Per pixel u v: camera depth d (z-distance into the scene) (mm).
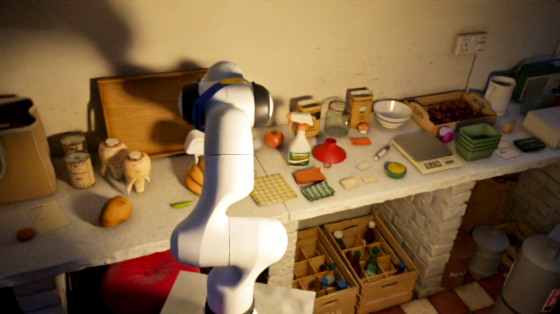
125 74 1788
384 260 2538
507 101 2347
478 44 2293
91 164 1729
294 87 2097
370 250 2612
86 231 1573
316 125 2082
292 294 1460
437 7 2152
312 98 2166
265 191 1792
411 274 2321
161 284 1792
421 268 2385
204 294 1436
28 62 1647
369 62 2176
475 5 2226
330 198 1797
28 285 1502
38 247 1507
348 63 2135
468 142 2005
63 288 1735
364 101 2135
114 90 1788
